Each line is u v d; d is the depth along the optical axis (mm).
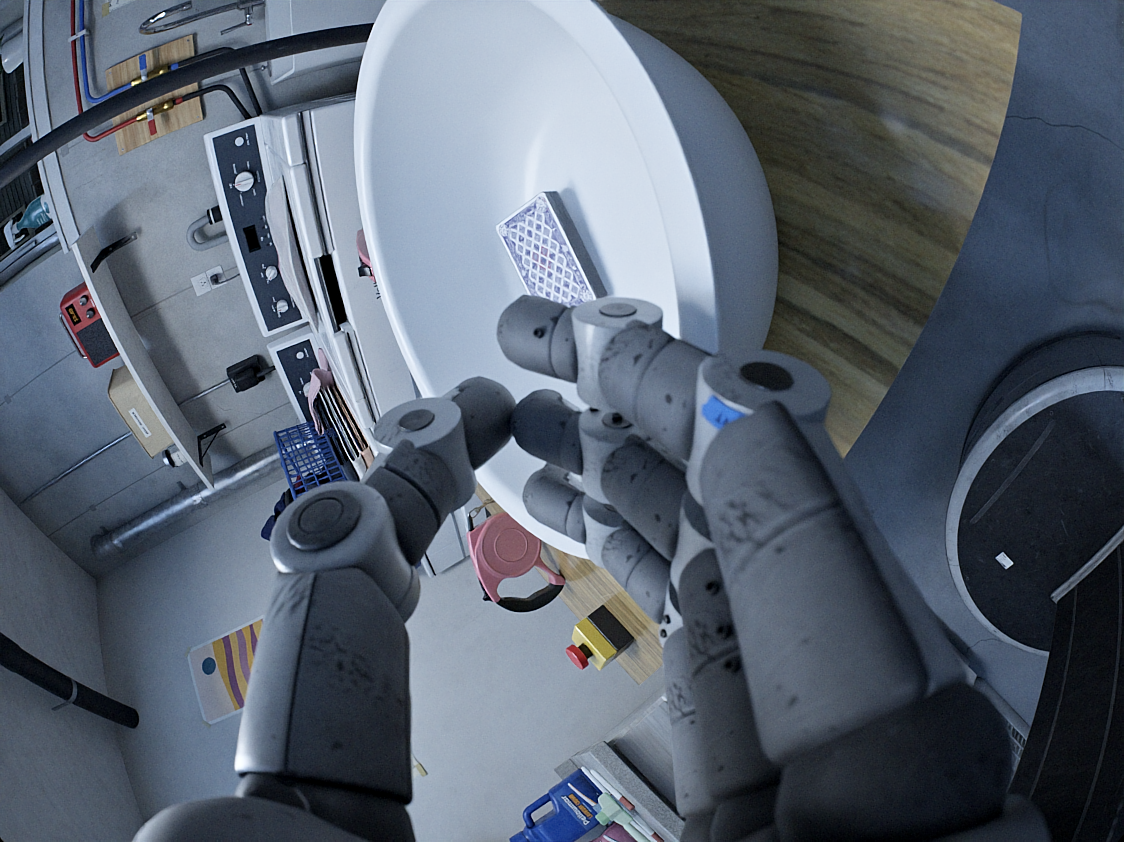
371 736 51
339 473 1321
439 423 116
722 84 174
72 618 866
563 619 1399
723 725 52
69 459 926
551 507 139
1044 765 160
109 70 464
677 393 75
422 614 1375
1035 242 425
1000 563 481
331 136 551
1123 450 251
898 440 839
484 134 286
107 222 734
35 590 702
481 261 360
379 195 289
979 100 85
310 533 78
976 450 496
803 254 188
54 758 352
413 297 344
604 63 85
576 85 232
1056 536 376
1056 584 376
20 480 754
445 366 354
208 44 648
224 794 765
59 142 125
